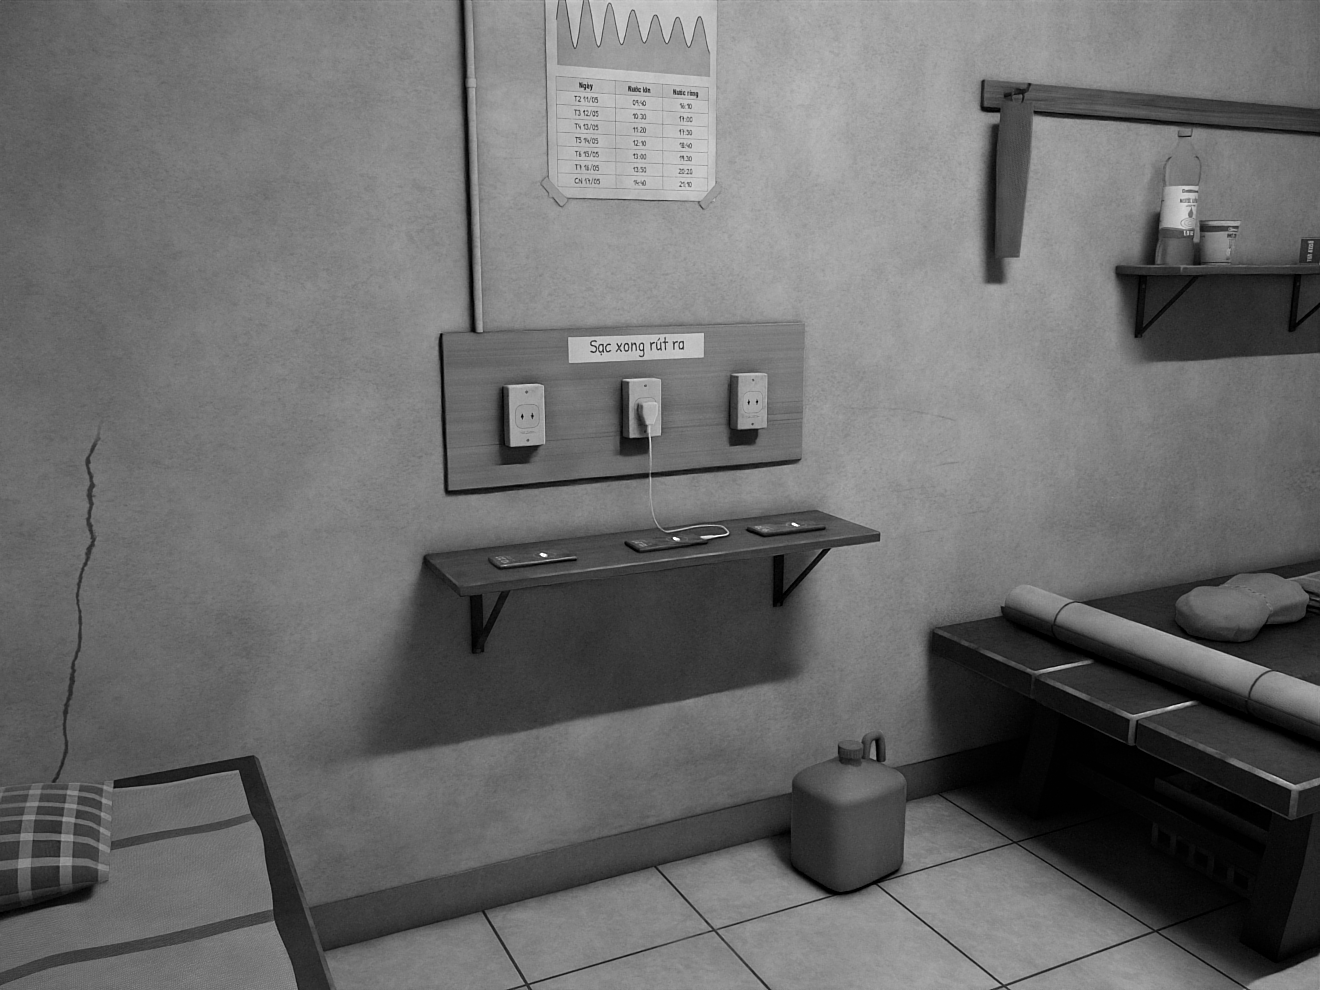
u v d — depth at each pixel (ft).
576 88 7.063
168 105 6.095
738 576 8.261
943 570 9.122
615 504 7.713
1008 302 8.917
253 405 6.564
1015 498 9.326
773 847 8.657
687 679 8.227
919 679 9.220
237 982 4.592
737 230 7.747
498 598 6.852
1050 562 9.636
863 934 7.542
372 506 6.978
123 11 5.925
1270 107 9.752
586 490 7.598
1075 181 8.997
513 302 7.140
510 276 7.101
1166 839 8.681
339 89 6.460
